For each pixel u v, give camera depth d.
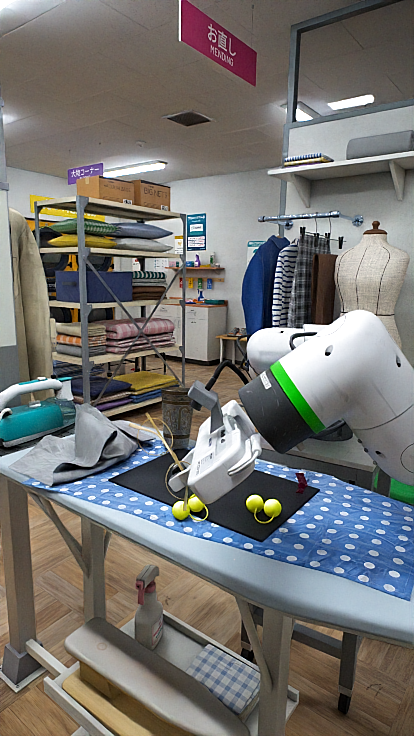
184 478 0.592
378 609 0.574
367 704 1.386
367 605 0.581
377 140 2.158
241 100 3.646
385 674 1.492
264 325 2.386
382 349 0.526
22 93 3.585
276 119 4.073
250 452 0.517
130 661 0.994
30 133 4.617
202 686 0.937
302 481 0.910
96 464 0.949
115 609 1.759
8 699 1.381
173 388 1.124
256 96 3.559
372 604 0.583
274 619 0.818
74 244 3.584
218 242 6.535
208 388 0.593
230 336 6.310
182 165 5.853
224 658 1.116
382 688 1.441
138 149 5.138
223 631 1.660
